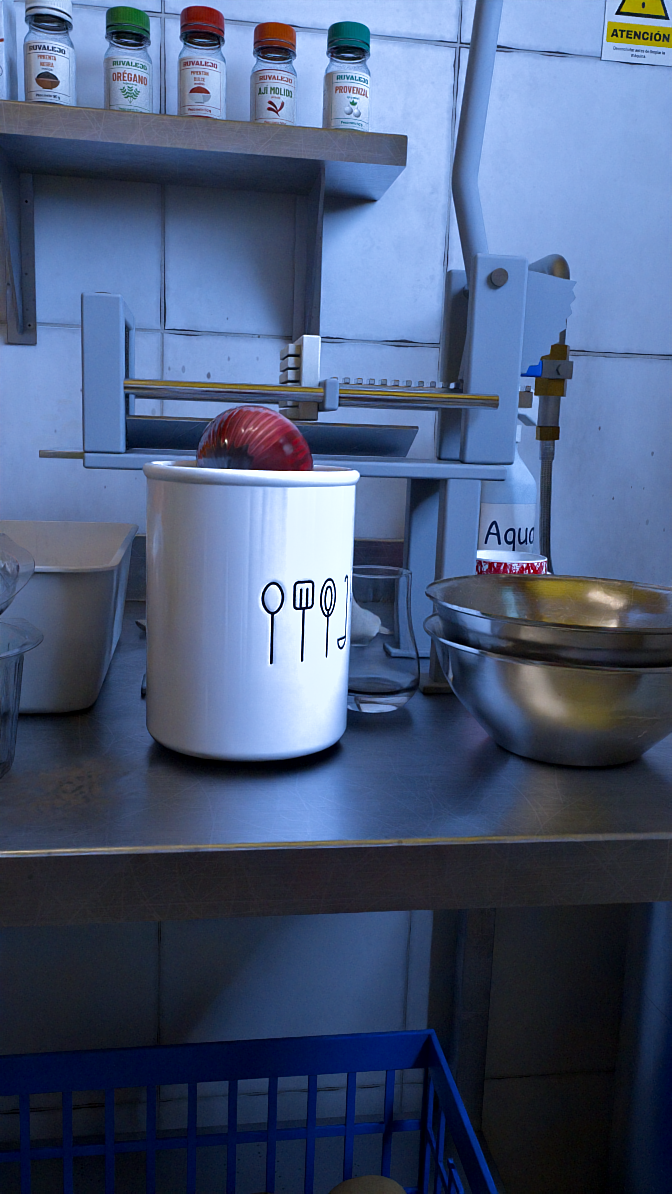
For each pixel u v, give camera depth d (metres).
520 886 0.516
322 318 1.130
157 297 1.099
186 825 0.509
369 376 1.150
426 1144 1.107
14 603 0.659
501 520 1.049
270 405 1.139
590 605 0.739
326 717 0.611
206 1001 1.268
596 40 1.118
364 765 0.610
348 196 1.099
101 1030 1.253
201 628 0.577
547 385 0.963
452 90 1.105
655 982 0.991
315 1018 1.295
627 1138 1.052
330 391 0.736
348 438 0.778
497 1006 1.333
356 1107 1.329
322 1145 1.245
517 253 1.149
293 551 0.572
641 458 1.219
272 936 1.265
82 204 1.070
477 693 0.610
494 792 0.573
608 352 1.188
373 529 1.185
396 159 0.964
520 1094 1.364
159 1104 1.285
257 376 1.131
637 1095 1.027
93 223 1.075
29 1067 1.030
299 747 0.598
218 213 1.092
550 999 1.343
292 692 0.589
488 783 0.587
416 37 1.089
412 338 1.149
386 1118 1.106
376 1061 1.090
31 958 1.221
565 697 0.572
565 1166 1.397
